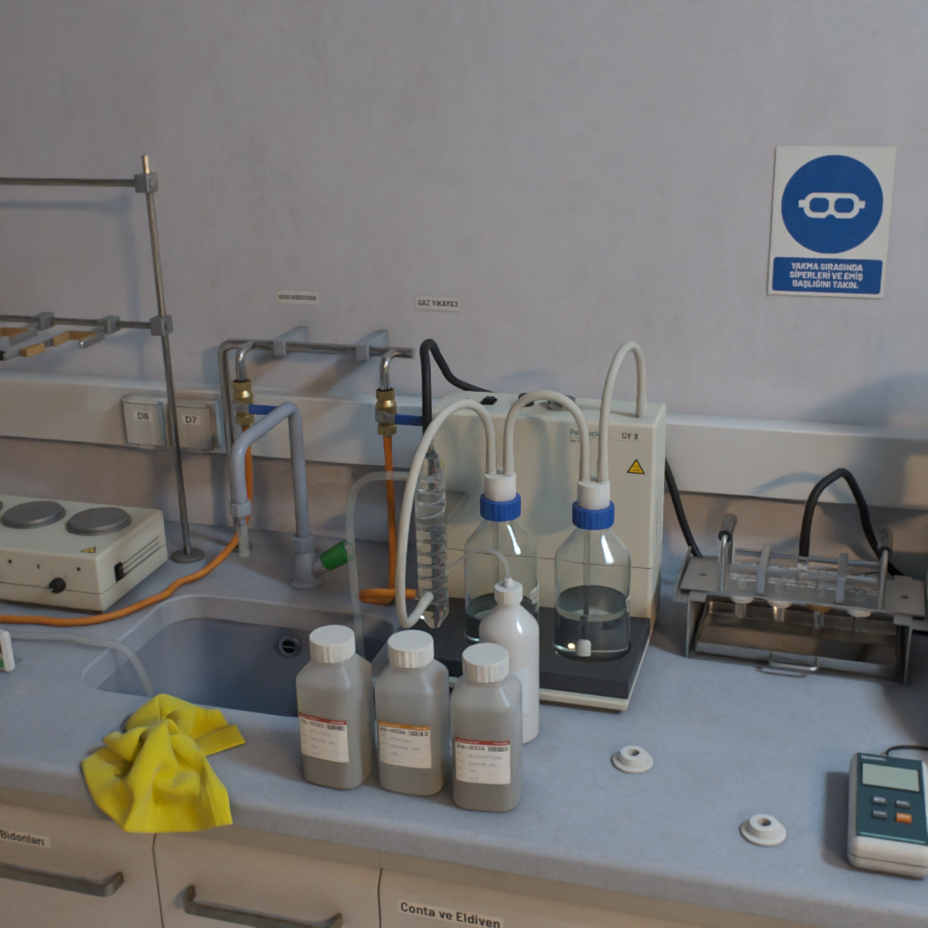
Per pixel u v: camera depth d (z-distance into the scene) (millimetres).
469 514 1803
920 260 1765
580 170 1859
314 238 2017
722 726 1589
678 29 1756
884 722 1589
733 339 1878
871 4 1676
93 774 1516
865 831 1317
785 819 1406
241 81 1964
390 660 1432
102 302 2169
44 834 1627
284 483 2185
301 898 1537
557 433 1723
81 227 2132
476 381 2019
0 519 2037
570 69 1816
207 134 2010
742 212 1813
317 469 2157
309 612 1939
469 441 1765
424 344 1688
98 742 1590
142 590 2006
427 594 1722
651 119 1806
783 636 1800
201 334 2134
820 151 1754
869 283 1794
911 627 1640
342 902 1520
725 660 1741
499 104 1861
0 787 1633
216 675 2028
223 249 2070
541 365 1978
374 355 1953
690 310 1882
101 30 2003
